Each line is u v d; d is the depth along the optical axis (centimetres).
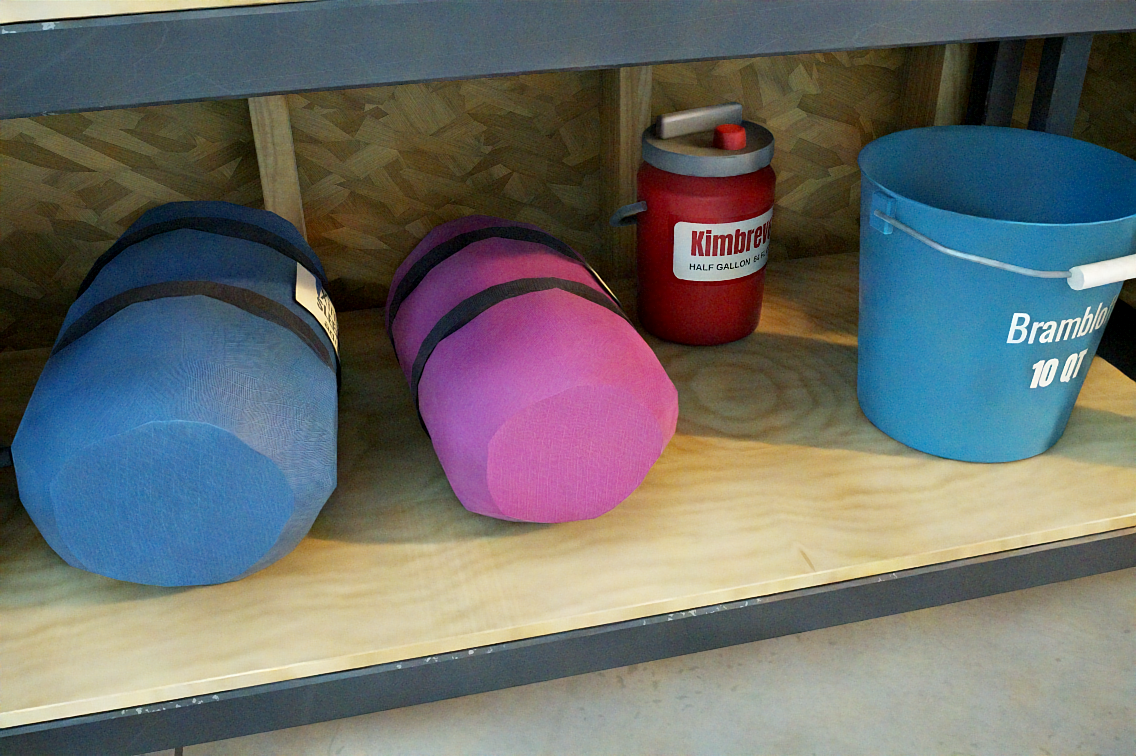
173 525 74.2
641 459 83.0
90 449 70.6
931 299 87.9
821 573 83.2
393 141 127.2
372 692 78.0
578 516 84.1
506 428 78.0
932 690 85.5
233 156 123.7
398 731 82.9
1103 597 94.3
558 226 137.6
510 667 79.9
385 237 132.9
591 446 80.6
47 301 127.0
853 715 83.5
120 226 124.6
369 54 55.7
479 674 79.6
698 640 83.1
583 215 137.6
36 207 121.3
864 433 99.6
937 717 83.1
